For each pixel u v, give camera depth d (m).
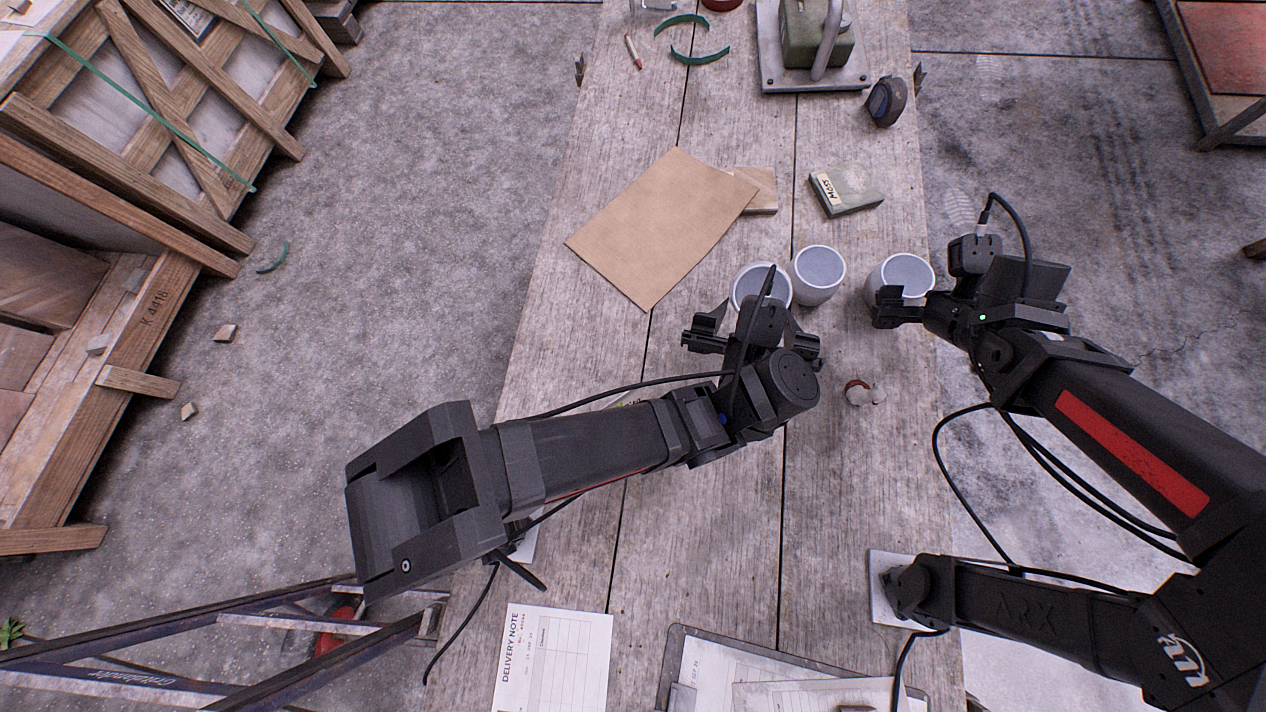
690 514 0.611
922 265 0.634
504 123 1.961
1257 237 1.481
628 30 0.966
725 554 0.590
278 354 1.647
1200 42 1.677
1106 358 0.349
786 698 0.525
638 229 0.777
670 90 0.893
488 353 1.574
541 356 0.713
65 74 1.257
